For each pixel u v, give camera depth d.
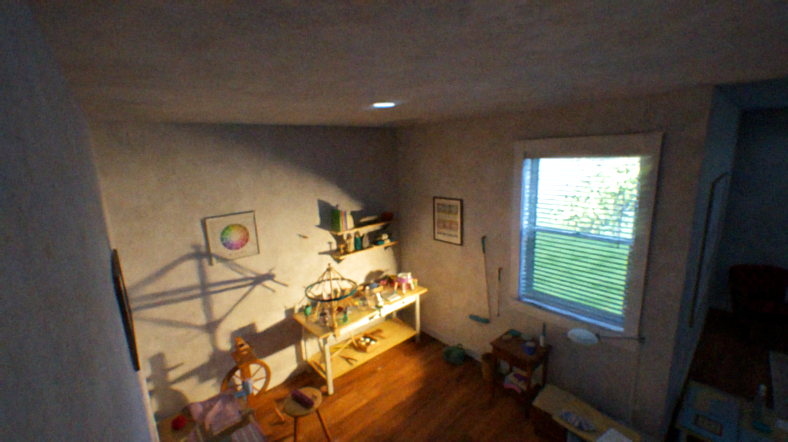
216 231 2.897
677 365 2.715
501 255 3.283
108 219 2.281
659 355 2.406
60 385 0.294
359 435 2.814
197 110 2.037
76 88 1.326
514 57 1.153
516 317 3.272
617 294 2.588
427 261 4.115
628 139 2.320
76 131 1.136
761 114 4.049
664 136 2.177
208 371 3.016
